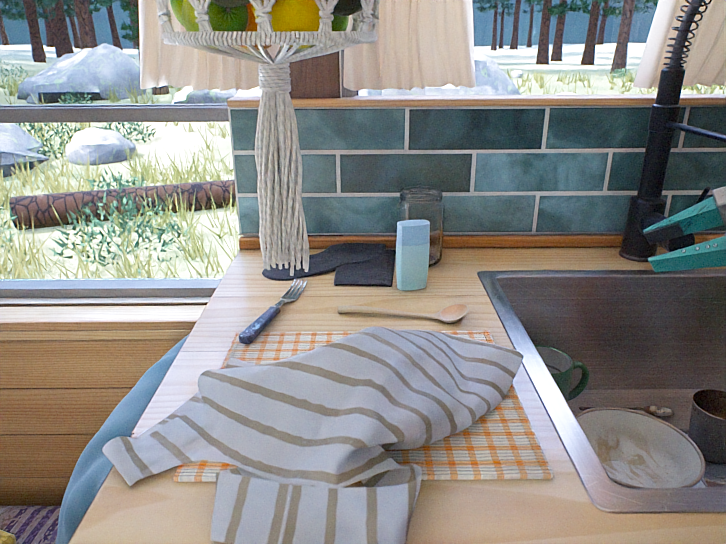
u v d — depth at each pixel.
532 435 0.493
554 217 0.948
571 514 0.415
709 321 0.862
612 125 0.891
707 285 0.840
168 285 1.037
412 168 0.915
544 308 0.852
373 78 0.845
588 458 0.468
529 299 0.847
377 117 0.884
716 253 0.504
